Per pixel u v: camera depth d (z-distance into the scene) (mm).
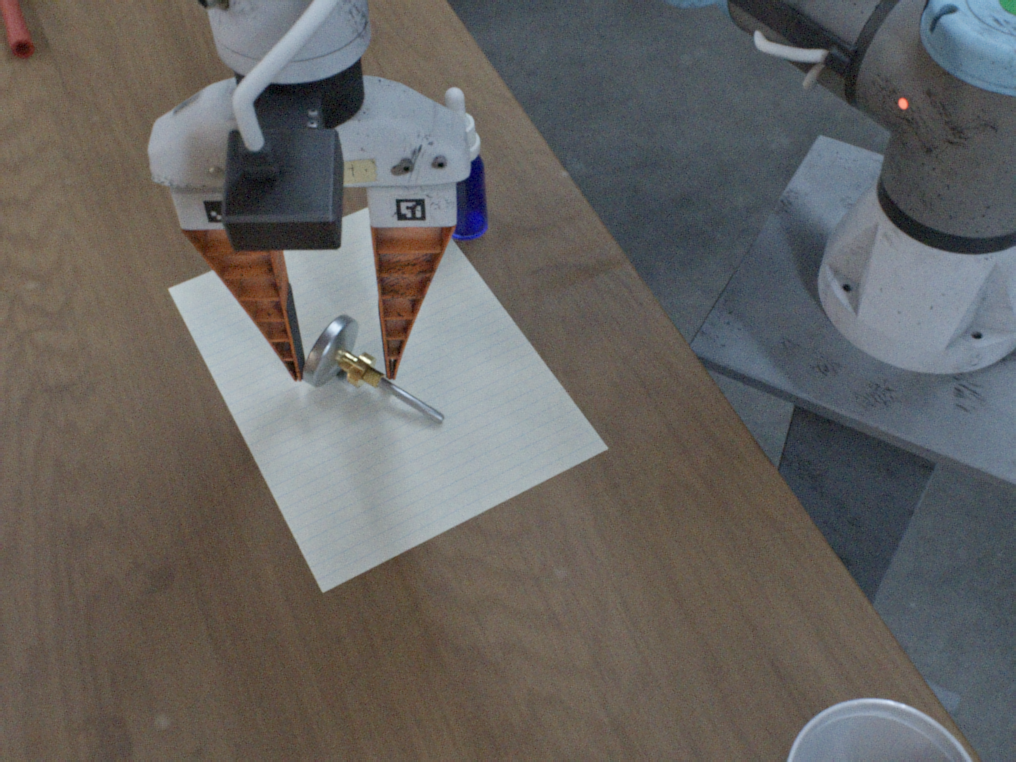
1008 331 652
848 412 649
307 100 452
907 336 647
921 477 752
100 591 568
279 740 519
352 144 485
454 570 568
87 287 693
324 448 615
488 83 798
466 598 559
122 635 553
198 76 814
